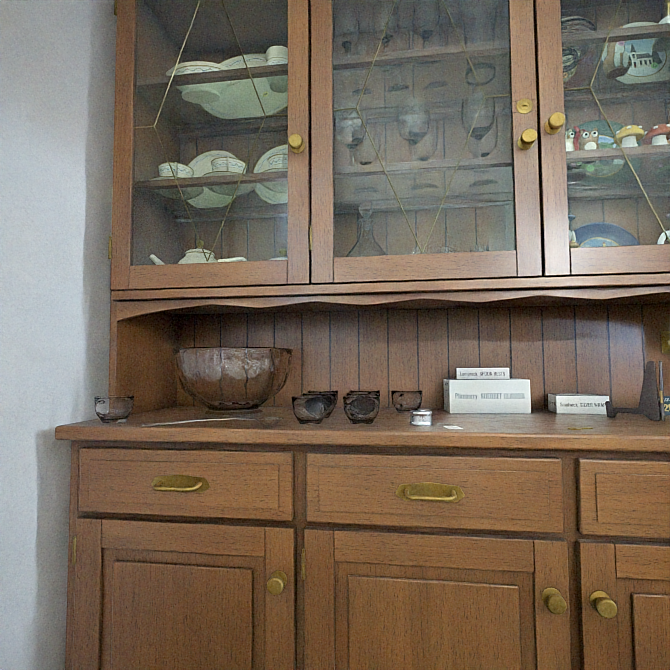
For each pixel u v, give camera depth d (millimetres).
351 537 848
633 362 1195
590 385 1208
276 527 872
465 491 820
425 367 1273
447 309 1272
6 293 880
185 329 1385
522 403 1120
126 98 1099
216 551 884
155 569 902
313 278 1005
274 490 871
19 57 919
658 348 1189
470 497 818
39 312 961
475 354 1255
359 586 843
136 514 934
